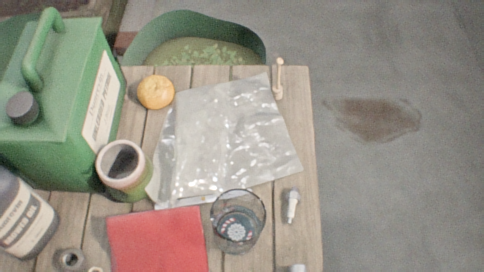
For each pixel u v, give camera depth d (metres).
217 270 0.619
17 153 0.559
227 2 2.036
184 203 0.672
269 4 2.022
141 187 0.638
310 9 1.999
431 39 1.889
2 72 1.541
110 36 1.834
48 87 0.575
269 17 1.972
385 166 1.539
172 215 0.644
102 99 0.667
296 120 0.760
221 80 0.812
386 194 1.478
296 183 0.694
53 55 0.609
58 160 0.575
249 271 0.617
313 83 1.753
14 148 0.545
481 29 1.931
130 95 0.799
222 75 0.819
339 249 1.377
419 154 1.562
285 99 0.785
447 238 1.378
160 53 1.424
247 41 1.400
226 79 0.813
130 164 0.708
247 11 1.997
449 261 1.333
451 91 1.722
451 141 1.588
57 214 0.654
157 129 0.756
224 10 2.005
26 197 0.551
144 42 1.361
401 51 1.847
